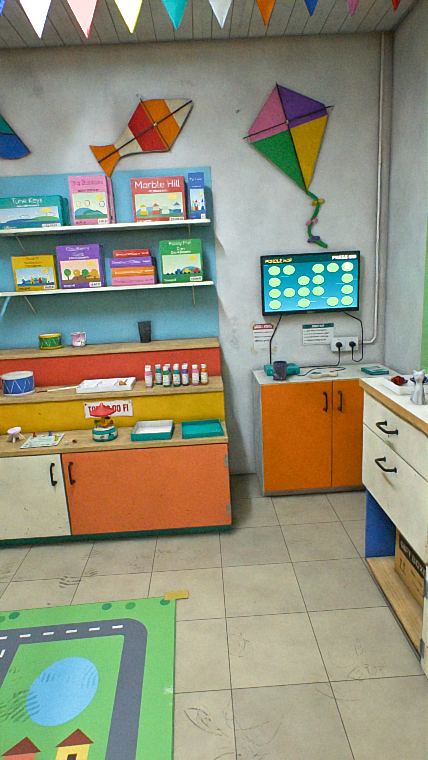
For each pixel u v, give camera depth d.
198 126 2.680
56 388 2.682
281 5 2.282
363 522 2.510
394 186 2.714
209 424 2.521
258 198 2.781
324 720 1.432
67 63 2.584
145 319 2.916
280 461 2.740
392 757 1.314
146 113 2.645
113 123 2.661
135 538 2.478
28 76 2.592
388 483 1.699
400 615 1.719
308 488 2.858
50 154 2.686
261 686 1.560
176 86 2.629
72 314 2.893
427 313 2.397
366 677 1.572
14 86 2.601
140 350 2.712
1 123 2.625
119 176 2.721
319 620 1.836
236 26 2.456
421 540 1.455
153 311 2.906
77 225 2.607
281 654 1.685
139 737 1.406
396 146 2.655
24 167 2.697
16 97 2.613
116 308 2.894
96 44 2.564
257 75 2.630
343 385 2.647
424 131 2.327
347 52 2.620
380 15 2.426
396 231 2.723
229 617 1.878
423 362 2.473
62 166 2.703
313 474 2.767
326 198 2.794
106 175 2.717
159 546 2.394
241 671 1.623
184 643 1.759
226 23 2.421
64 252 2.645
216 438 2.314
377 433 1.779
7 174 2.703
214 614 1.899
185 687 1.572
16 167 2.696
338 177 2.769
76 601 2.020
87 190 2.568
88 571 2.222
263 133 2.689
